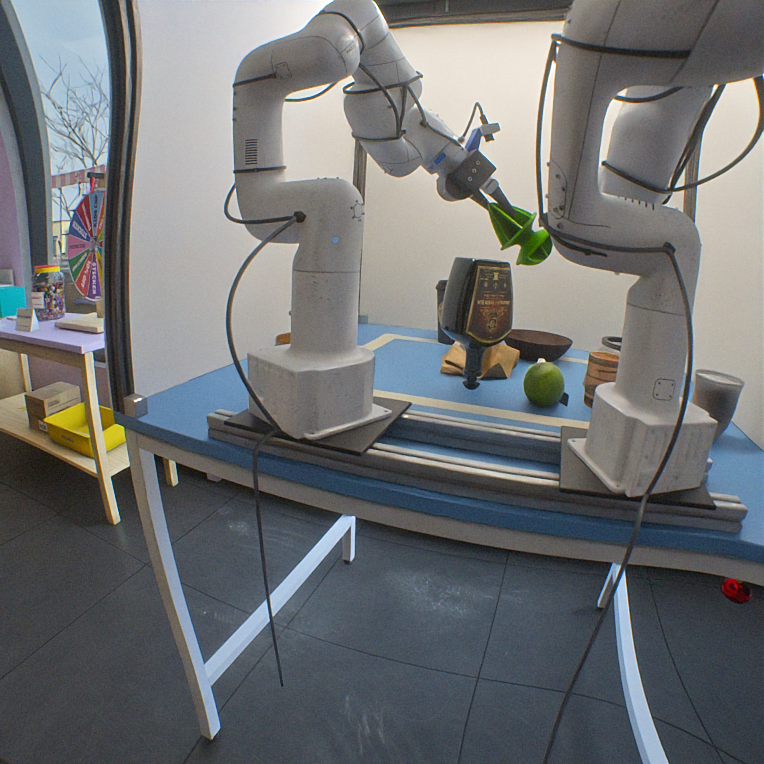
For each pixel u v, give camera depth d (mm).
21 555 1374
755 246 673
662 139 371
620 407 429
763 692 1056
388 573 1603
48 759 846
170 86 607
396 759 860
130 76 507
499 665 1151
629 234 391
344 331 547
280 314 1081
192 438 582
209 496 2010
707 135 922
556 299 1236
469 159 653
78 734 876
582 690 1031
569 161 355
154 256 680
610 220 393
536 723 945
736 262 747
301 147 1033
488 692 1051
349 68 456
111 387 627
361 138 606
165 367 747
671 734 932
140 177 608
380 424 571
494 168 664
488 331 786
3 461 1993
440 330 1203
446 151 649
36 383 2607
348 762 848
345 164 1264
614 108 1037
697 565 401
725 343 785
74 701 933
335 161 1205
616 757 878
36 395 1902
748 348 675
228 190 823
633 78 289
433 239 1317
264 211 542
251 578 1505
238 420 555
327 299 528
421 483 494
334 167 1207
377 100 550
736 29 253
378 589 1512
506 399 801
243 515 1896
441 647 1239
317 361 538
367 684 1085
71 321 1744
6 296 1990
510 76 1114
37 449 2169
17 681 980
